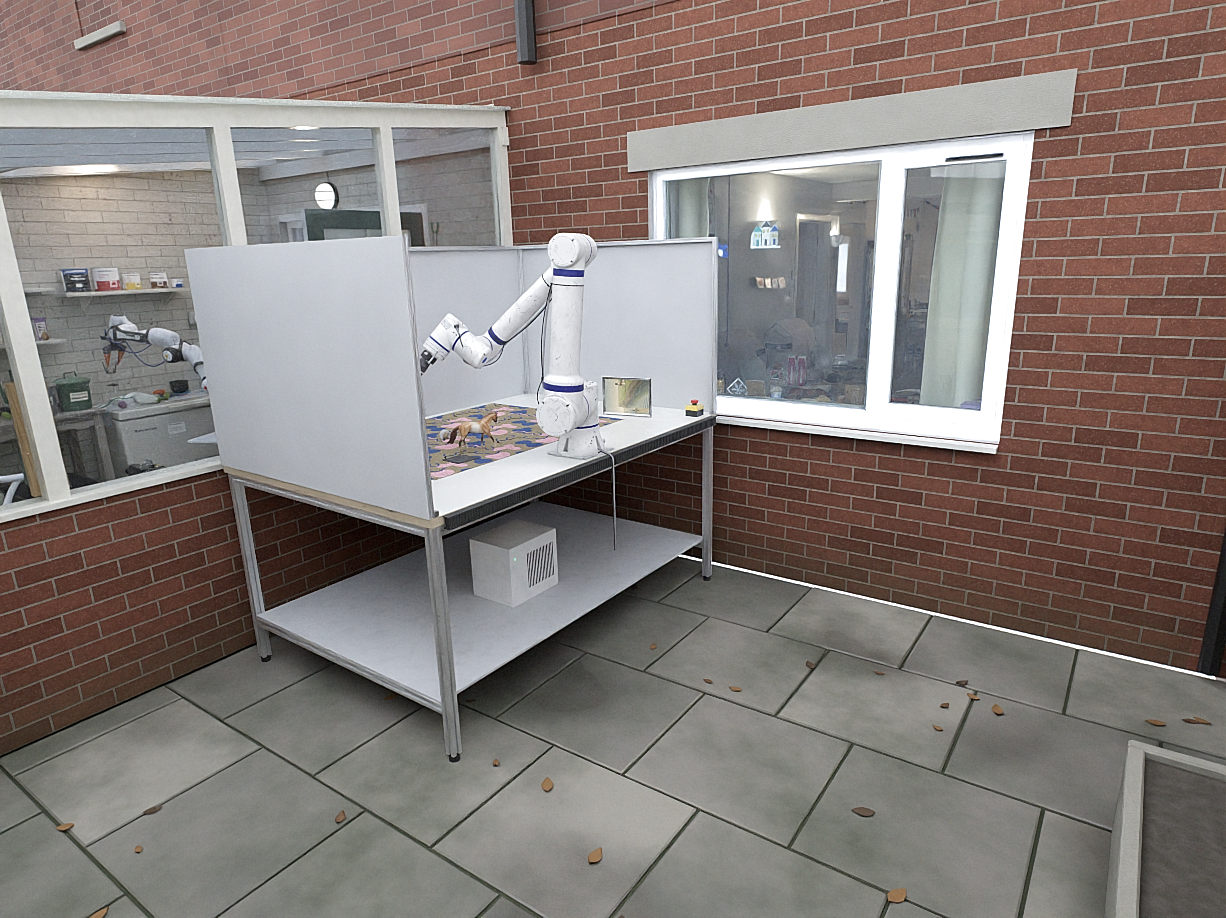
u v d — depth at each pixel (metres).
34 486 2.823
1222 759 2.565
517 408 4.142
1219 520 2.912
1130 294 2.907
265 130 3.864
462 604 3.357
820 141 3.428
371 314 2.327
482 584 3.395
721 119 3.672
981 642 3.369
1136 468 3.029
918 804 2.401
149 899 2.129
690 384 3.916
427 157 4.869
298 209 5.772
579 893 2.105
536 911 2.055
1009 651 3.288
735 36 3.549
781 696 3.004
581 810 2.419
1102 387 3.031
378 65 4.921
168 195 5.383
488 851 2.264
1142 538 3.074
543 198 4.412
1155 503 3.020
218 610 3.385
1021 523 3.325
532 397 4.462
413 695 2.731
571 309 2.775
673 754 2.678
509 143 4.462
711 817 2.373
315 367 2.574
